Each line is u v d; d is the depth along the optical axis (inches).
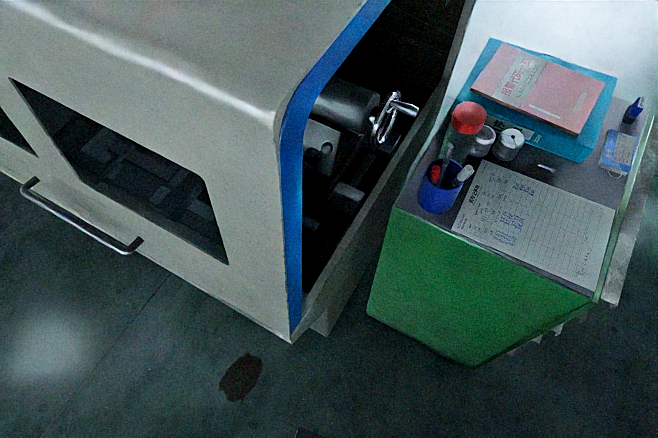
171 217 37.61
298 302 31.04
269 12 16.64
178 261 34.09
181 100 16.60
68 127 54.35
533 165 39.26
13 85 24.77
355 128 34.63
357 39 18.26
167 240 31.45
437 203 35.42
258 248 23.69
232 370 64.87
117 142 38.74
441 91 46.68
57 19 17.12
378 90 54.02
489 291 40.55
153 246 34.64
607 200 37.42
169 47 15.77
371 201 40.15
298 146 17.74
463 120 33.48
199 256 30.30
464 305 45.91
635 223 37.08
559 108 39.09
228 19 16.47
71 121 54.72
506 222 36.47
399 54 47.93
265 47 15.72
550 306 37.03
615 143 39.63
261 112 14.72
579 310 35.50
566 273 34.25
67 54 18.65
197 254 30.20
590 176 38.61
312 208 43.51
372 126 32.85
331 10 16.65
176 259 33.96
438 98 46.94
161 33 16.12
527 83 40.60
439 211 36.54
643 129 41.29
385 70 50.82
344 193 39.98
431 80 48.48
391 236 42.01
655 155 40.42
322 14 16.55
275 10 16.69
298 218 22.11
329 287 39.25
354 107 33.72
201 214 58.27
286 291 26.44
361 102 33.59
